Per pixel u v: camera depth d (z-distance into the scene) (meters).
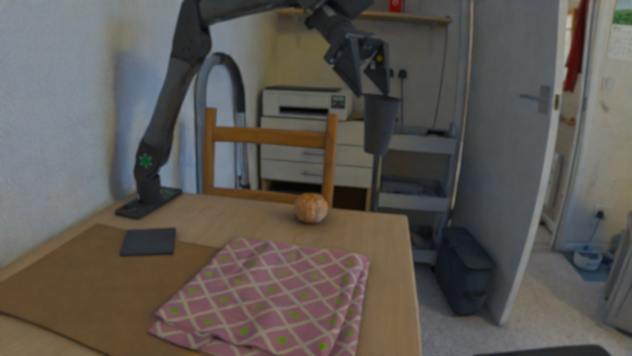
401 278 0.549
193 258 0.568
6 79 0.463
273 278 0.521
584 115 1.830
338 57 0.629
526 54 1.290
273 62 2.034
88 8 0.622
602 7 1.618
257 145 1.908
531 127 1.284
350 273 0.525
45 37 0.526
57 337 0.342
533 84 1.255
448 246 1.658
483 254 1.504
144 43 0.857
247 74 1.653
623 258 1.459
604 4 1.610
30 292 0.405
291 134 1.006
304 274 0.533
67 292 0.423
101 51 0.696
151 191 0.759
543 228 2.460
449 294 1.558
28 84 0.507
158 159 0.734
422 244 1.988
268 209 0.802
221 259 0.553
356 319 0.433
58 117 0.595
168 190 0.855
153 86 0.934
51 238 0.592
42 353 0.315
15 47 0.470
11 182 0.491
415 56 1.947
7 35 0.455
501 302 1.419
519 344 1.284
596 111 1.800
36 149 0.545
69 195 0.647
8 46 0.459
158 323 0.396
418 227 2.160
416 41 1.922
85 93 0.668
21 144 0.507
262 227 0.712
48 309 0.379
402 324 0.439
